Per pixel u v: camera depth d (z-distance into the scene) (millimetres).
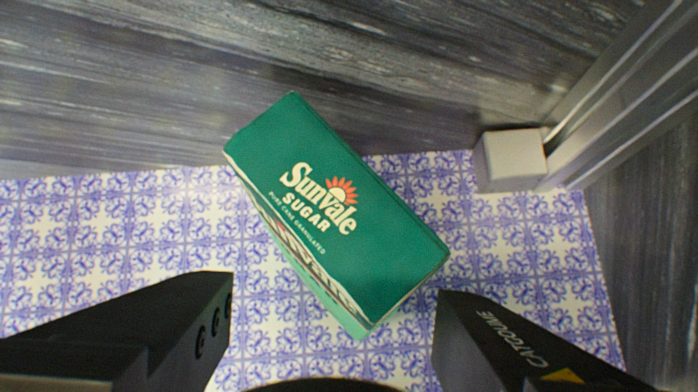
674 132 261
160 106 278
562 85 287
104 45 223
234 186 363
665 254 274
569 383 84
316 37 228
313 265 196
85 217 356
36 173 358
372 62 251
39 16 202
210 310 127
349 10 212
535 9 220
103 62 235
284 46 233
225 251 348
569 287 338
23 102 264
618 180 315
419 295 337
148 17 207
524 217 354
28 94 257
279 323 332
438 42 238
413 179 364
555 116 312
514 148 333
